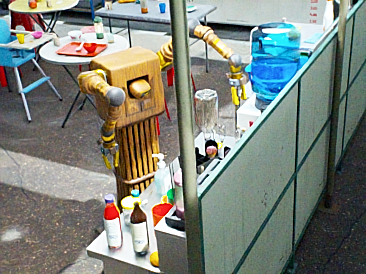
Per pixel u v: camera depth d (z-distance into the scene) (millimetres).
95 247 2299
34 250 3655
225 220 2168
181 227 2045
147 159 3217
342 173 4244
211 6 5945
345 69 3785
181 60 1501
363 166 4315
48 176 4469
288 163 2876
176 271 2104
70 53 4841
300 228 3376
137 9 6023
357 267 3333
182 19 1452
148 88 2961
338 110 3513
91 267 3469
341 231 3634
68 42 5133
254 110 3060
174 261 2085
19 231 3848
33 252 3638
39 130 5218
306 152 3191
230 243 2266
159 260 2123
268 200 2659
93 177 4411
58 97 5891
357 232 3617
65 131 5166
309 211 3527
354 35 3853
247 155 2274
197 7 5945
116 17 5977
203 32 2791
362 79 4463
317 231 3647
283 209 2940
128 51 3048
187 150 1632
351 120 4341
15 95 6008
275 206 2763
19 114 5565
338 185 4104
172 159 4584
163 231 2043
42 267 3502
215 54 6781
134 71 2905
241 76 2793
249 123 3047
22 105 5759
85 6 8441
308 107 3054
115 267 2305
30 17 6963
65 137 5058
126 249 2274
